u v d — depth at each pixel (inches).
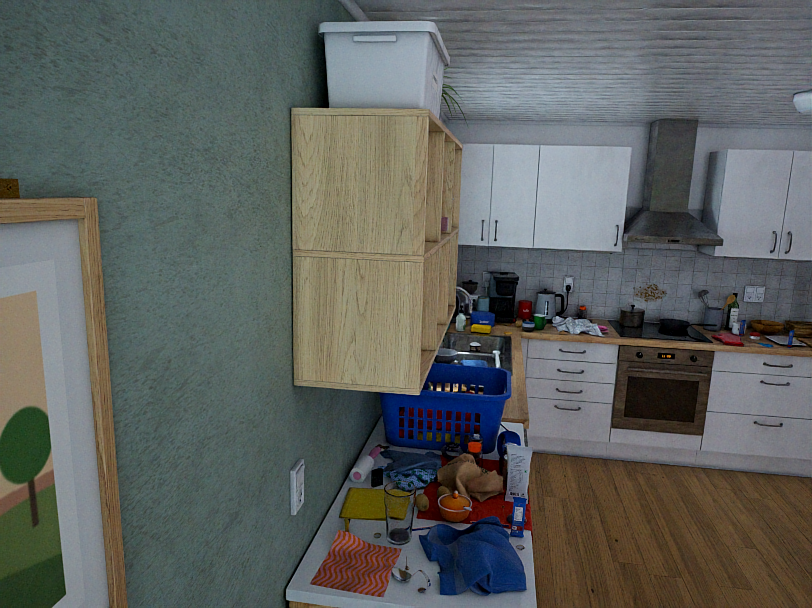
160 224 32.23
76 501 26.19
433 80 58.21
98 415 26.94
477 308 170.53
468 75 105.37
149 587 33.23
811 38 73.72
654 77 101.80
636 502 143.36
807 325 168.29
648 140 167.97
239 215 41.83
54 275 24.08
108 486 27.73
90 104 26.24
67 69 24.74
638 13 66.04
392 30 51.91
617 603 107.74
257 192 44.64
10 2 21.71
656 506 141.75
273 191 47.72
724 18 66.77
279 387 51.72
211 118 37.04
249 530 46.97
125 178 29.00
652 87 111.38
